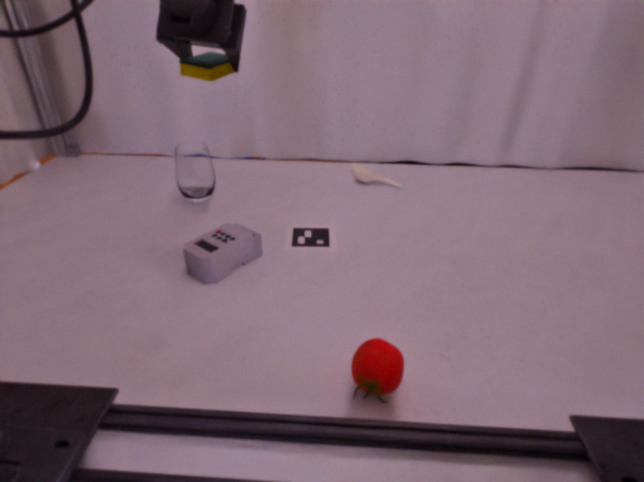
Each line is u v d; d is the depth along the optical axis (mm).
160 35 599
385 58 995
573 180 1032
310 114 1083
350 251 749
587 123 1045
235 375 511
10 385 463
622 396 491
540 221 851
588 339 569
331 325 588
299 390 494
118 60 1035
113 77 1057
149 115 1107
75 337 563
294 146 1121
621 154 1080
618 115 1038
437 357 539
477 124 1071
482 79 1017
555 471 415
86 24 998
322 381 505
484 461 423
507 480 407
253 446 434
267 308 617
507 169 1088
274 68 1020
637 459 398
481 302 633
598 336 574
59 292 643
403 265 714
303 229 814
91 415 432
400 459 423
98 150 1160
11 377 505
